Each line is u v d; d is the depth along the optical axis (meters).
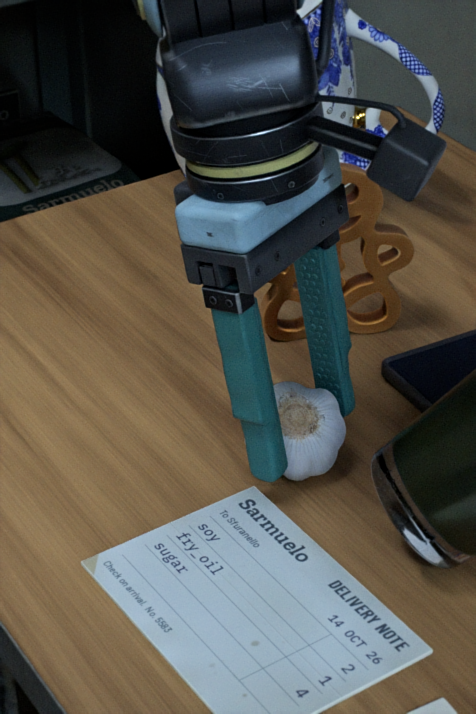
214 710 0.672
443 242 1.001
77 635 0.713
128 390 0.871
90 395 0.867
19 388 0.873
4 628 0.720
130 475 0.809
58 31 1.614
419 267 0.976
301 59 0.681
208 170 0.705
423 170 0.669
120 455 0.822
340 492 0.795
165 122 0.995
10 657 0.725
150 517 0.781
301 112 0.713
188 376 0.881
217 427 0.842
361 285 0.896
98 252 0.995
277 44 0.680
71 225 1.024
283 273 0.883
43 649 0.706
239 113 0.684
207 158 0.697
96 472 0.811
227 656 0.698
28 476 0.809
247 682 0.685
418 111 1.188
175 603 0.727
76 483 0.804
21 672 0.716
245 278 0.710
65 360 0.896
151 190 1.062
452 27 1.122
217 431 0.839
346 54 0.943
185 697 0.681
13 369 0.889
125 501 0.791
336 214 0.755
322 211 0.746
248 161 0.695
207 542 0.762
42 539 0.768
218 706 0.674
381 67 1.212
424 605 0.727
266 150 0.690
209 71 0.679
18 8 1.603
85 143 1.351
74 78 1.636
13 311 0.939
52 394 0.868
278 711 0.671
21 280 0.968
